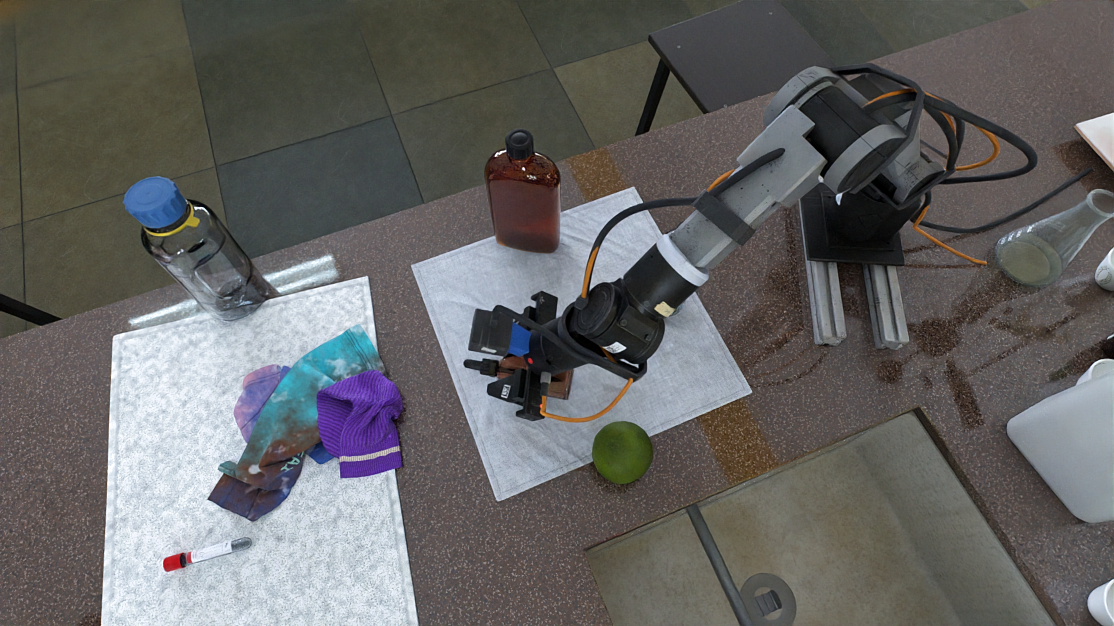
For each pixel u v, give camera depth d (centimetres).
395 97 219.9
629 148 96.4
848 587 89.6
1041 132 97.6
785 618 87.9
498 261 87.7
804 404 78.8
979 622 82.7
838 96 50.9
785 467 88.9
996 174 66.2
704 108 137.0
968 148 96.3
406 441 76.8
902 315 80.8
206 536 71.7
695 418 78.0
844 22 235.7
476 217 91.0
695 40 145.4
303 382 77.6
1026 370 80.7
